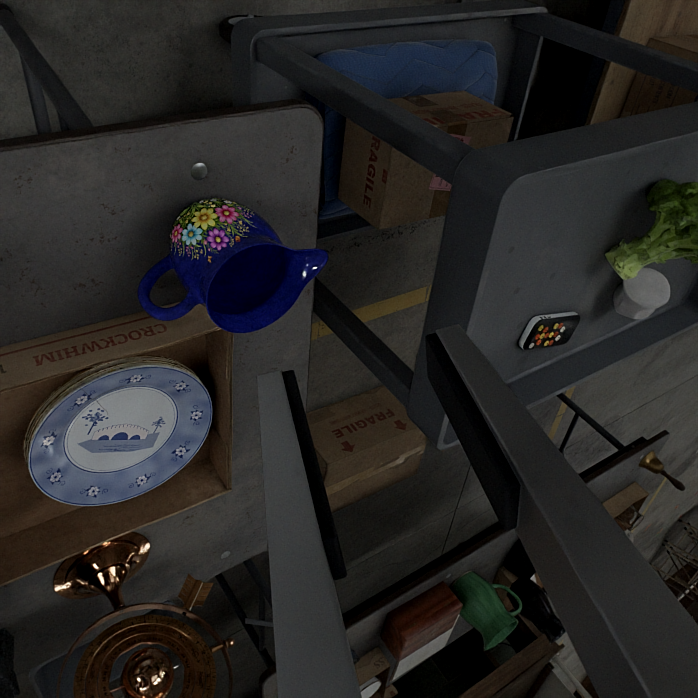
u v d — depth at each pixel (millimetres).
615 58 1267
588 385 3474
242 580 2615
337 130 1238
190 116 577
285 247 551
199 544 963
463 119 1191
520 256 900
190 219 573
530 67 1491
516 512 85
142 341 620
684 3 1657
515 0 1425
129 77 1237
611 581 68
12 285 567
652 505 6189
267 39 1078
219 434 787
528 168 716
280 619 70
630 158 911
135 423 708
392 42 1308
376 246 1901
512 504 83
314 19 1159
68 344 604
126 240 603
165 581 970
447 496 3285
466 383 95
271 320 601
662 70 1196
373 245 1892
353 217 1516
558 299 1036
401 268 2025
